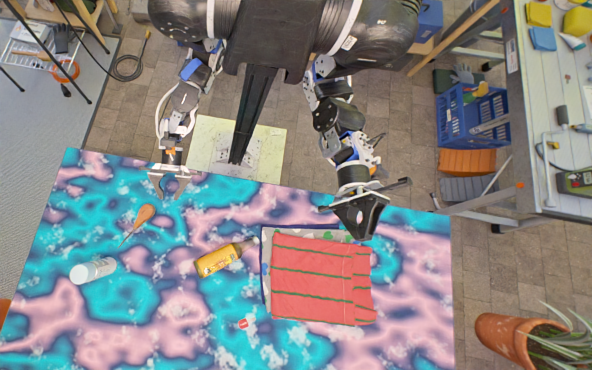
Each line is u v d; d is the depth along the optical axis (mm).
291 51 341
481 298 1318
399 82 1640
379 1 291
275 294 631
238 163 1004
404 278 678
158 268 691
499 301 1314
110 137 1566
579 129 996
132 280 684
